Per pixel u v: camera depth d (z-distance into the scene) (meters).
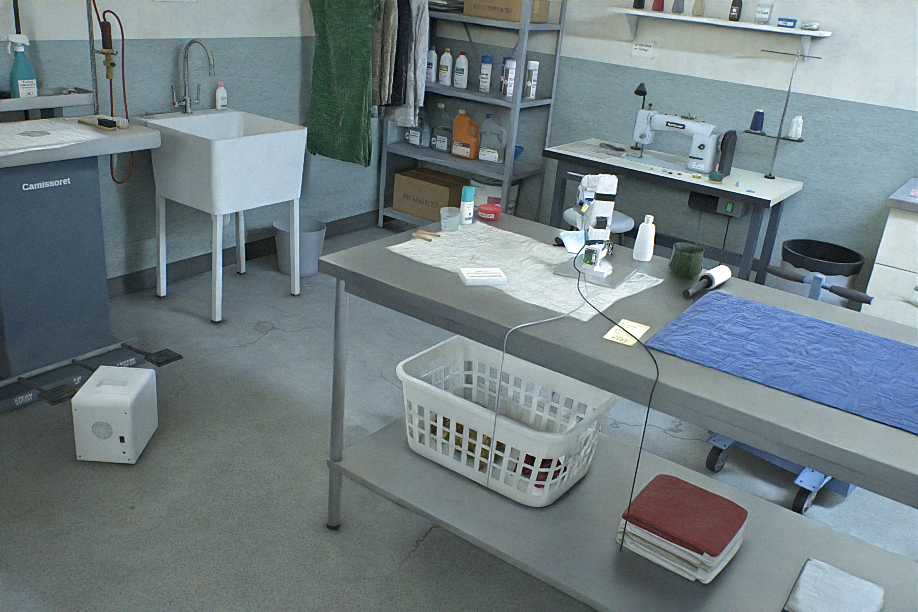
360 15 4.261
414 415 2.506
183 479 2.752
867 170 4.092
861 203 4.146
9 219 2.940
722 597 2.091
